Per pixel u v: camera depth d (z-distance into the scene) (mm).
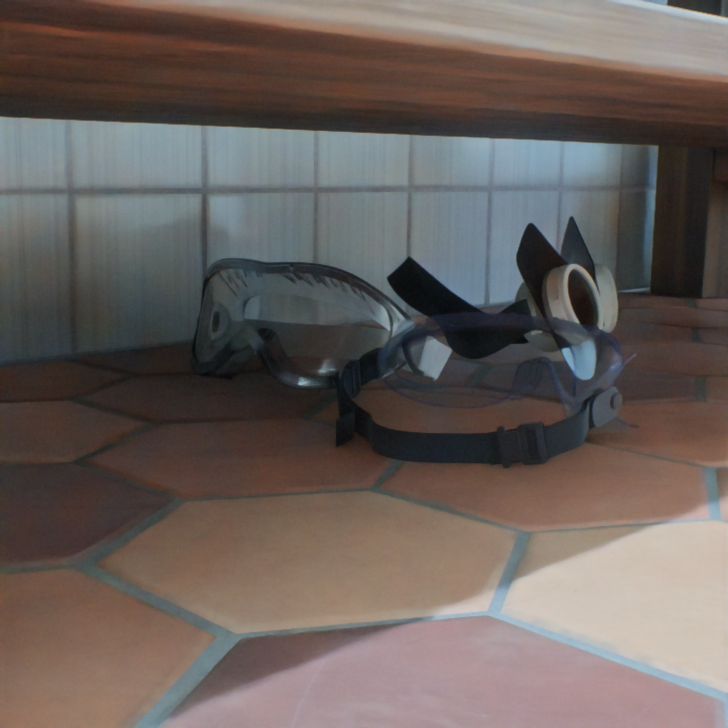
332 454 613
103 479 558
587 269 891
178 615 396
